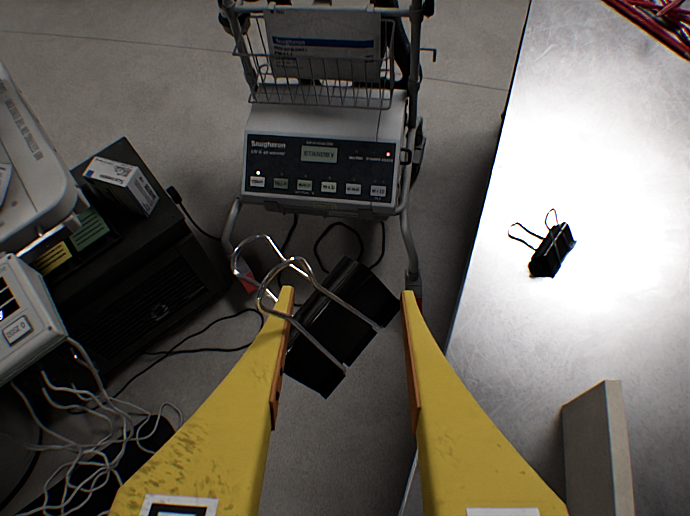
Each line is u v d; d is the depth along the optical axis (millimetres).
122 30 2177
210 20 2149
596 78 691
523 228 593
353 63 1163
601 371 510
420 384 162
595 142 641
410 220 1612
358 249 1580
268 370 165
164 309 1479
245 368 165
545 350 525
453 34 1986
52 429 1395
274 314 174
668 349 513
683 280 546
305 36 1136
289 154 1270
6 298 696
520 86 694
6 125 859
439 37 1984
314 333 198
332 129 1256
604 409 398
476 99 1820
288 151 1270
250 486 128
